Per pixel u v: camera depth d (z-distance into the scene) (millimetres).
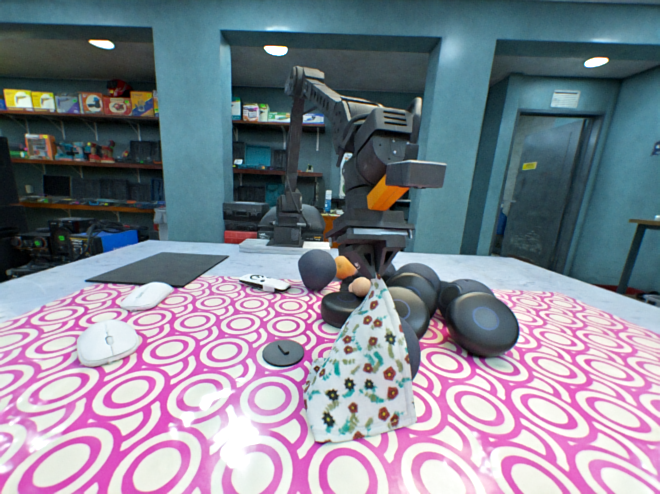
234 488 207
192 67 2216
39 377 312
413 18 2082
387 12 2079
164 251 924
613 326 517
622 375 368
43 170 3992
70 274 656
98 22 2167
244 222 2370
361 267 346
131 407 277
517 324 385
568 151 3371
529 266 965
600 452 252
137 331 418
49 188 4003
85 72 3491
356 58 2783
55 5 2151
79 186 3999
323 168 3840
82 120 3717
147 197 3977
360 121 342
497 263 987
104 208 3680
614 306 622
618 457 248
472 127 2239
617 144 2958
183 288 600
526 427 276
